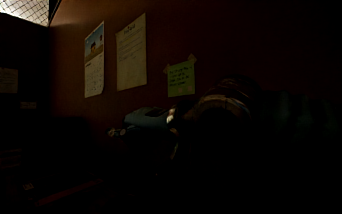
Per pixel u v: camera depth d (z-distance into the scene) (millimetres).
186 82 420
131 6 620
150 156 519
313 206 246
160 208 454
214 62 368
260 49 302
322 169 124
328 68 238
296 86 264
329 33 238
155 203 481
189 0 423
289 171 267
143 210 447
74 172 742
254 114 135
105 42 774
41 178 696
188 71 417
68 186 594
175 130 203
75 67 1096
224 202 344
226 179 342
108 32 754
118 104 672
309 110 123
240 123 138
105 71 767
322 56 243
